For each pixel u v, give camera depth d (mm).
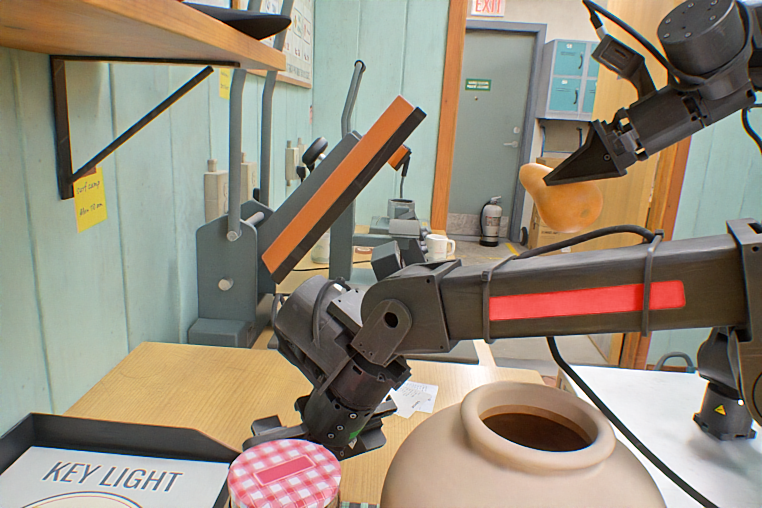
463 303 386
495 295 373
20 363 601
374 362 421
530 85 5291
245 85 1414
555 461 334
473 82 5373
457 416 414
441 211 2565
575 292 349
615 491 341
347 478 596
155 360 841
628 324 336
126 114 808
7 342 578
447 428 400
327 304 459
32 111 594
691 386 841
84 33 387
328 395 473
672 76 523
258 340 1263
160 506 530
